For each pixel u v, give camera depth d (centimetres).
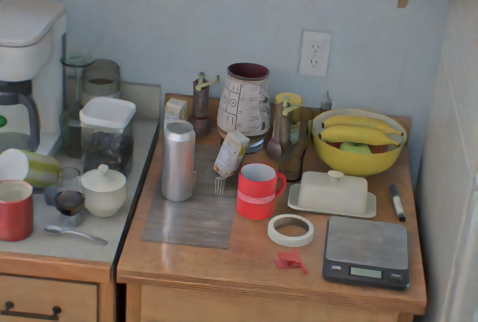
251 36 237.0
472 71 184.3
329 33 234.6
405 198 224.5
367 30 234.1
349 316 199.3
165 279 195.0
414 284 196.9
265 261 199.9
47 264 195.0
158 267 195.6
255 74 236.8
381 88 241.0
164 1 234.4
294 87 242.6
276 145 232.4
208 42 238.6
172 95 244.6
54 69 222.5
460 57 198.6
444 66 217.5
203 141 240.3
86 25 238.8
